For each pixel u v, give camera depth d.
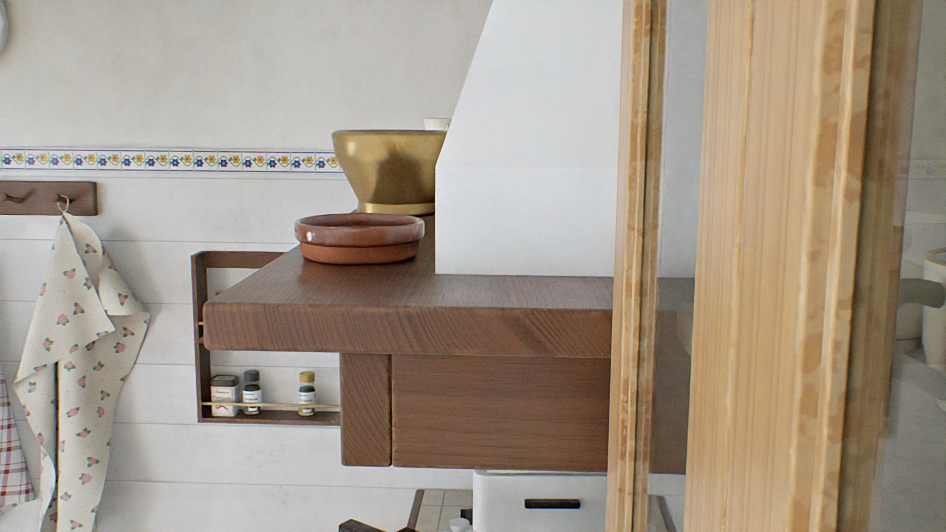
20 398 2.172
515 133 0.652
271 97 2.159
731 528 0.225
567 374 0.617
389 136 0.944
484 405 0.623
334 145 0.993
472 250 0.657
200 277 2.182
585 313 0.549
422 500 2.223
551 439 0.625
